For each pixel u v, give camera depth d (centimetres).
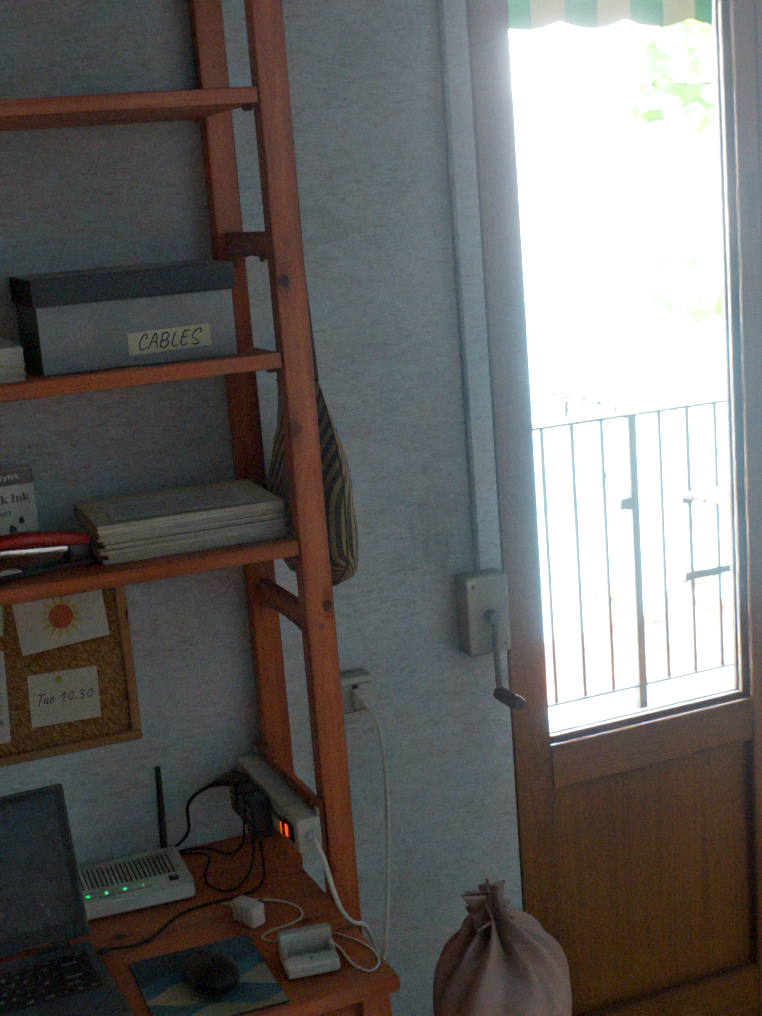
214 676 243.9
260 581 238.0
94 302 199.7
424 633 257.8
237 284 229.9
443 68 240.1
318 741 218.4
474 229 249.1
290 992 197.3
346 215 239.9
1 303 221.1
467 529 257.8
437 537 255.7
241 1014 192.7
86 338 200.1
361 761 257.1
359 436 247.0
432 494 254.0
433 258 247.0
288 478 212.2
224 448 238.3
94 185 223.6
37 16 216.4
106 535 206.1
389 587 253.7
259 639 240.9
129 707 237.8
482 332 252.7
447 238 247.4
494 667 256.5
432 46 240.9
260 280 236.1
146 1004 196.6
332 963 200.9
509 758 268.7
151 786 242.8
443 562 257.0
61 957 207.5
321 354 242.1
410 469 251.7
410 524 253.3
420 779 262.2
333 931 213.0
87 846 240.1
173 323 204.0
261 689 242.7
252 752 248.8
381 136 240.0
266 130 200.3
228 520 212.1
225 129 225.2
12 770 233.3
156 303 202.7
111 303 200.5
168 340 204.2
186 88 226.5
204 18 221.2
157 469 234.5
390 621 254.8
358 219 240.8
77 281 198.0
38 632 230.3
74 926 211.0
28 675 230.9
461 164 246.2
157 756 242.3
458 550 257.7
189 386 234.4
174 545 209.3
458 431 254.0
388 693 257.0
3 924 207.3
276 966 204.4
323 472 215.0
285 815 221.5
